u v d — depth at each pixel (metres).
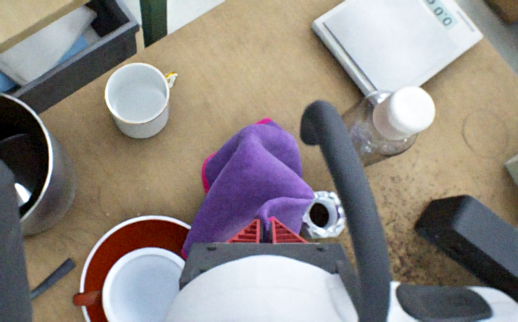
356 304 0.117
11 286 0.079
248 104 0.494
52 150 0.387
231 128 0.486
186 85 0.494
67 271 0.439
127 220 0.458
